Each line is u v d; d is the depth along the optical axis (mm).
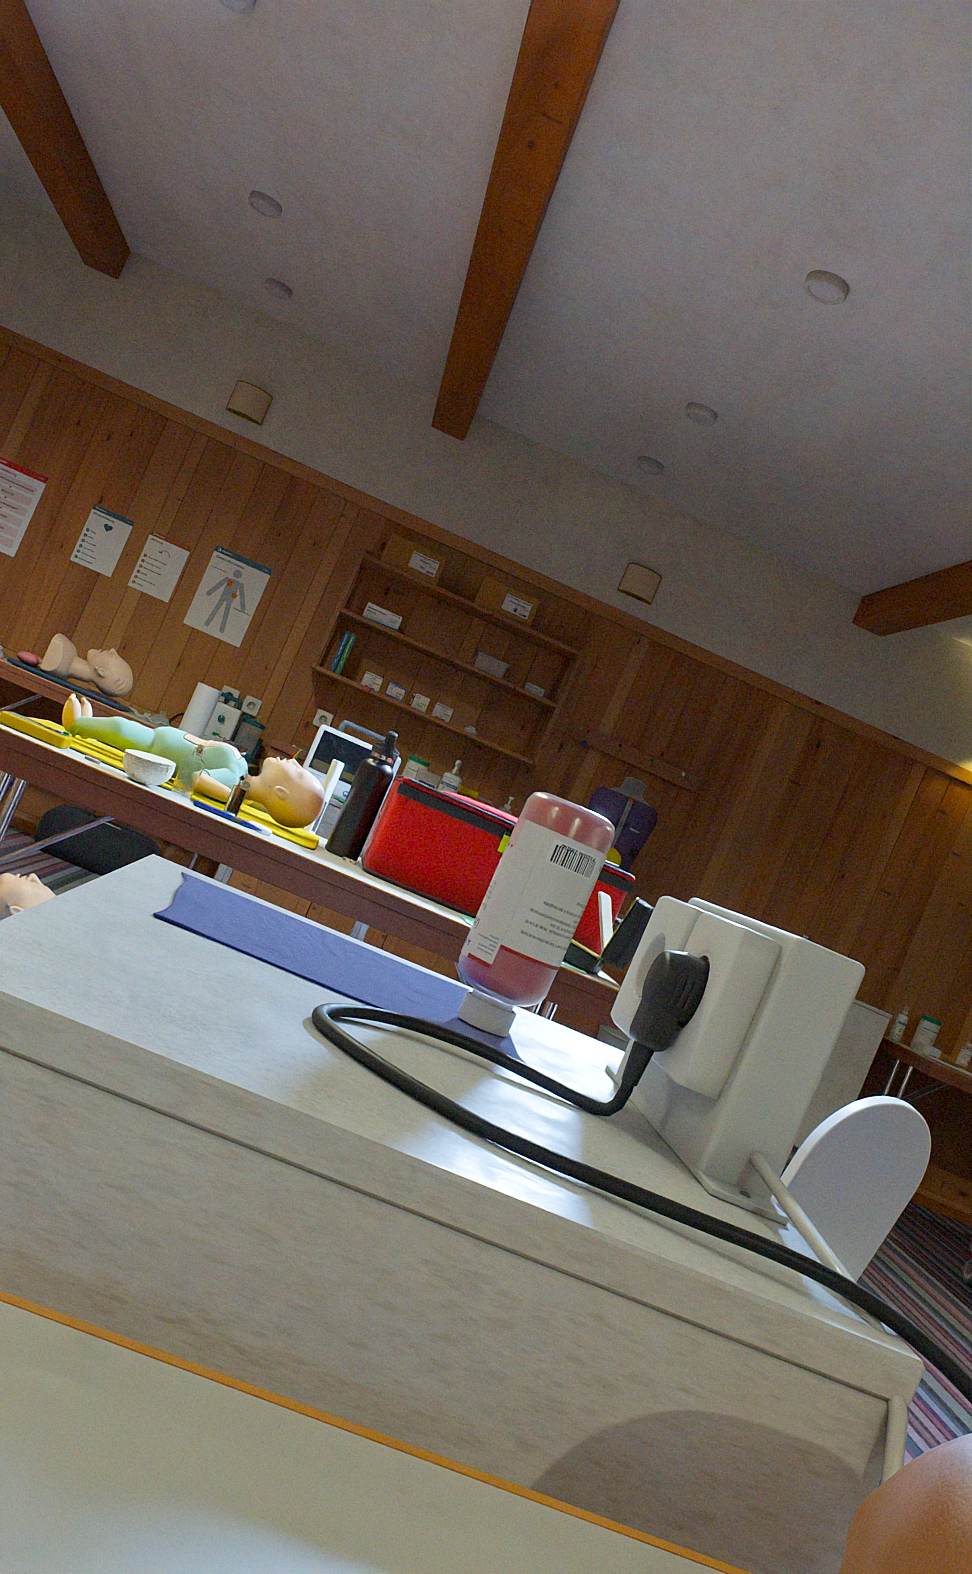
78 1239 434
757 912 6781
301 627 6502
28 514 6348
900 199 3336
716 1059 633
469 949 777
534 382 5787
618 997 802
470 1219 449
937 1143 6907
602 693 6674
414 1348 447
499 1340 450
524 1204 452
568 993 2342
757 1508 461
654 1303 456
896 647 6842
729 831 6758
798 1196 2418
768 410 4997
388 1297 446
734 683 6749
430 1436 448
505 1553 345
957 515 5218
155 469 6413
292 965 719
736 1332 460
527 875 767
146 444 6406
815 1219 2462
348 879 2293
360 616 6250
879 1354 465
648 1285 456
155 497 6415
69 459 6367
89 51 4466
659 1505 457
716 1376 459
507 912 767
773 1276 499
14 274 6326
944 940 6895
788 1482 462
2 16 4201
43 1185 433
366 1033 626
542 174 3642
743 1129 624
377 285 5450
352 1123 456
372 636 6541
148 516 6413
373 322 5914
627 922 2387
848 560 6355
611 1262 454
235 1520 308
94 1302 435
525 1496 380
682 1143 657
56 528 6366
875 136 3134
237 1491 320
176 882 852
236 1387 370
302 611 6502
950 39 2723
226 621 6459
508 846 786
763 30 2938
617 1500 456
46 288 6343
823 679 6801
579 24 2924
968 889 6905
